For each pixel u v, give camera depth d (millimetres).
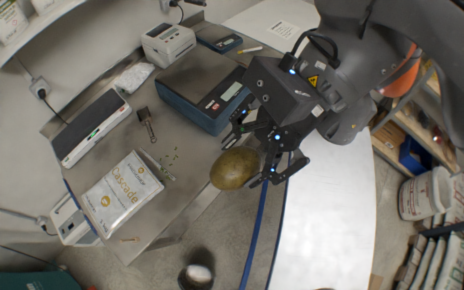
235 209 1335
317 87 200
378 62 157
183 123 700
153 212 531
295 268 481
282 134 256
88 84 728
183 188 575
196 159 627
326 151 701
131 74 800
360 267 445
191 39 785
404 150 1302
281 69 176
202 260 1132
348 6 134
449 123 91
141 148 645
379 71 165
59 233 700
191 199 558
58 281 693
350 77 177
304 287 440
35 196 698
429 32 78
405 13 90
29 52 434
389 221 1159
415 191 1031
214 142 659
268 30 1064
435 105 1027
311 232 543
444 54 73
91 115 634
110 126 667
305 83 177
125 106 690
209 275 1068
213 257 1145
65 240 687
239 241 1207
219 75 660
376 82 179
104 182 536
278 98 161
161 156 631
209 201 1156
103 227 473
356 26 143
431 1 69
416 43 93
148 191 534
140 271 1059
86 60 672
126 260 443
